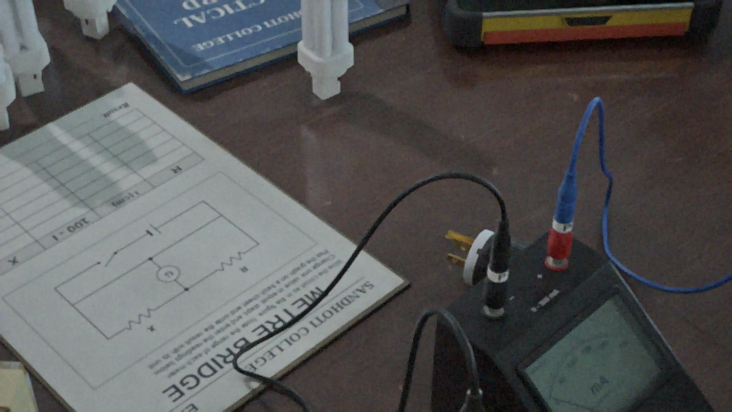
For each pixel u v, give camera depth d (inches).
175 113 34.01
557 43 36.86
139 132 33.34
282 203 31.09
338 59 33.47
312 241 30.01
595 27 36.33
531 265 24.85
